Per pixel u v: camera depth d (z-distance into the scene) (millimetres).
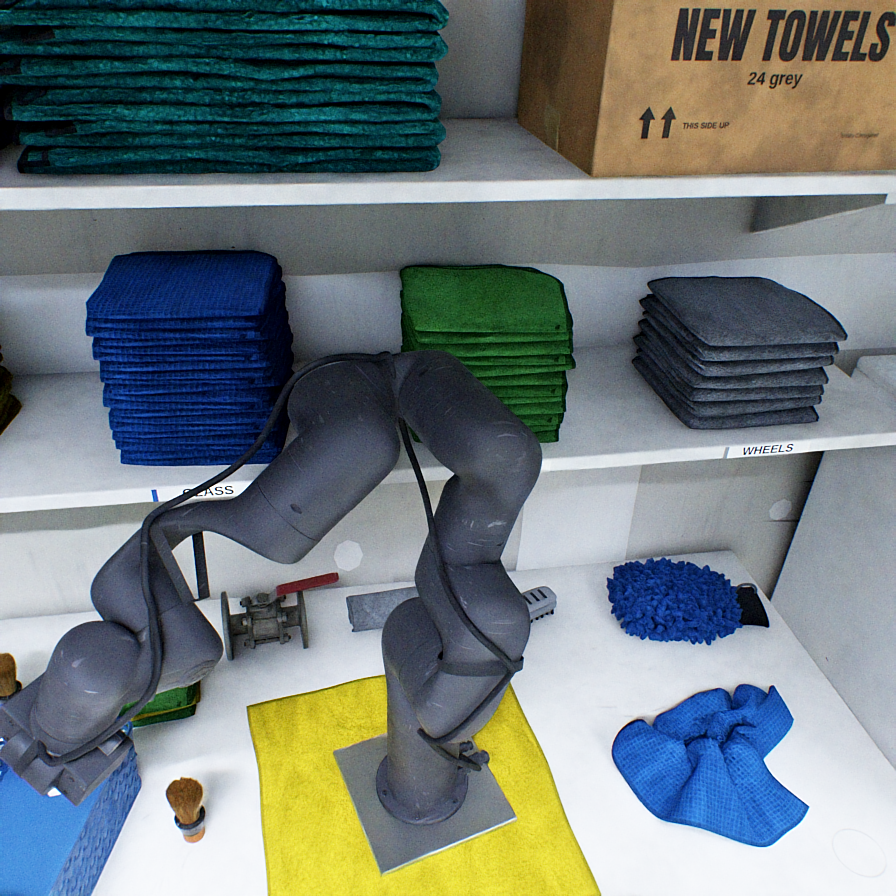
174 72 719
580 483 1397
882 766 1154
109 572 748
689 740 1174
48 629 1321
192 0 679
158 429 904
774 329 983
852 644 1333
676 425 1052
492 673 813
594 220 1136
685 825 1067
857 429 1058
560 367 955
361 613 1312
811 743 1183
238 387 895
